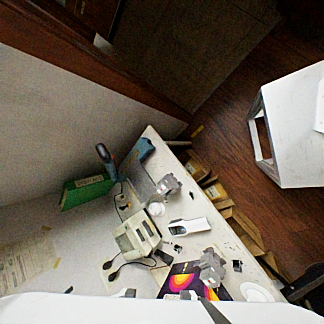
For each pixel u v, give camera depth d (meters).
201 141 1.139
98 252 0.699
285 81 0.365
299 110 0.359
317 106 0.332
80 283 0.577
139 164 0.554
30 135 0.381
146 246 0.559
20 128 0.347
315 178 0.363
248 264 0.430
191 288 0.432
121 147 0.785
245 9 0.809
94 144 0.604
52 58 0.263
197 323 0.056
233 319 0.059
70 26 1.385
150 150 0.553
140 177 0.581
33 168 0.494
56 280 0.534
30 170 0.493
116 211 0.902
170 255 0.648
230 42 0.889
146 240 0.578
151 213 0.626
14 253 0.503
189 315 0.061
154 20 1.199
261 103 0.440
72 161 0.608
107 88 0.410
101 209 0.863
